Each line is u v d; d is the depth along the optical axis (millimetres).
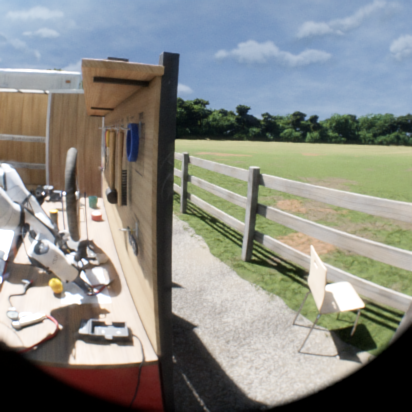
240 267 2782
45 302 706
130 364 502
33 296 716
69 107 3167
